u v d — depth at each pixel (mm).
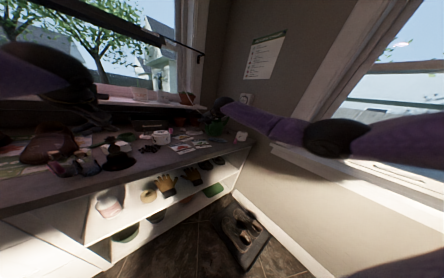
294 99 589
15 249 280
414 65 383
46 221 291
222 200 1113
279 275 681
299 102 562
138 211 539
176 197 639
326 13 444
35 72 129
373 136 128
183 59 807
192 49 666
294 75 566
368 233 492
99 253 488
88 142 456
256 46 673
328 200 575
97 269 521
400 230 425
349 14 405
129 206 554
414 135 106
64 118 556
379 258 484
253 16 651
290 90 594
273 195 819
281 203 784
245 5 671
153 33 517
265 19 608
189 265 664
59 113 538
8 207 216
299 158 621
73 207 432
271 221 879
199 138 681
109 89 667
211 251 738
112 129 302
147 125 637
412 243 412
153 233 707
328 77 470
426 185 415
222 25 772
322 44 471
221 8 716
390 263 96
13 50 124
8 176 269
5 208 214
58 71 144
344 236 558
